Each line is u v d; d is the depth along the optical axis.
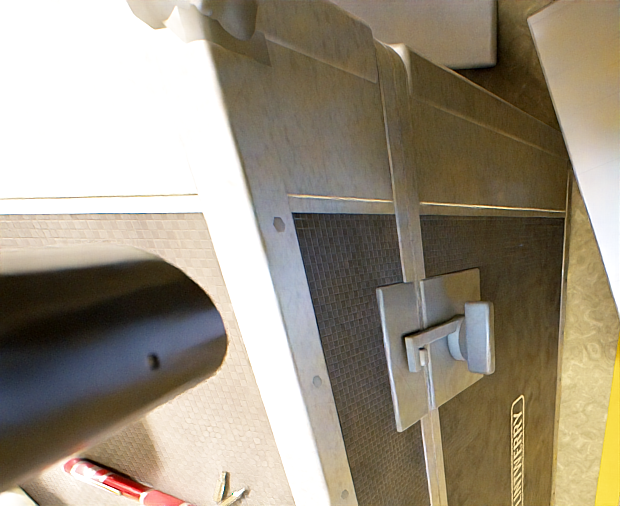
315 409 0.246
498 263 0.432
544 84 0.622
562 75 0.279
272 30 0.184
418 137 0.285
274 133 0.195
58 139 0.198
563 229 0.600
